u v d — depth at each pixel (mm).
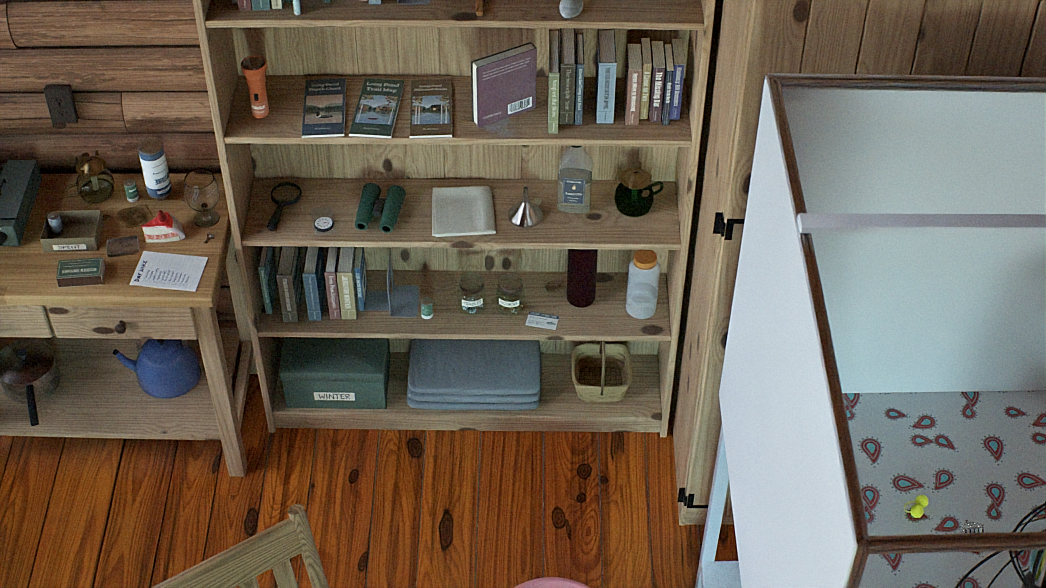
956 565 3281
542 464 4564
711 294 3715
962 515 3374
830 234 3244
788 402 2709
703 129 3902
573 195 4086
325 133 3800
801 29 3113
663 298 4416
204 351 4117
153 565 4302
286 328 4329
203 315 4014
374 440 4623
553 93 3720
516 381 4530
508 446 4610
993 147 3068
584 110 3875
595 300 4410
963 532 3342
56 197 4192
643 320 4356
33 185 4150
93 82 4045
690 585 4268
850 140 3054
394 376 4682
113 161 4256
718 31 3592
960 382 3602
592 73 3963
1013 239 3258
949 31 3108
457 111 3870
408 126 3829
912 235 3248
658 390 4647
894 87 2932
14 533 4368
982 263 3311
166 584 3031
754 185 3080
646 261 4221
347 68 3958
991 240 3260
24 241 4070
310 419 4622
